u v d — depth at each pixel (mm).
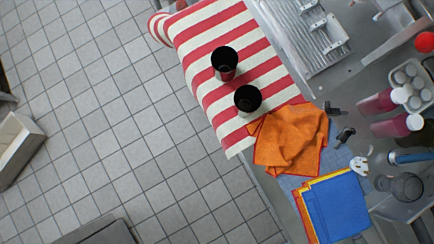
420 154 629
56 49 1724
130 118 1655
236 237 1551
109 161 1617
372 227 700
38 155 1622
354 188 695
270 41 777
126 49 1720
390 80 737
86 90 1682
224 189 1591
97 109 1664
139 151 1625
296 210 706
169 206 1578
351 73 750
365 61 735
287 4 746
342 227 681
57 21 1755
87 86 1685
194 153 1623
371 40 765
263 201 1581
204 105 788
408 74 744
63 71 1701
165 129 1644
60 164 1614
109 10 1762
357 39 765
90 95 1677
